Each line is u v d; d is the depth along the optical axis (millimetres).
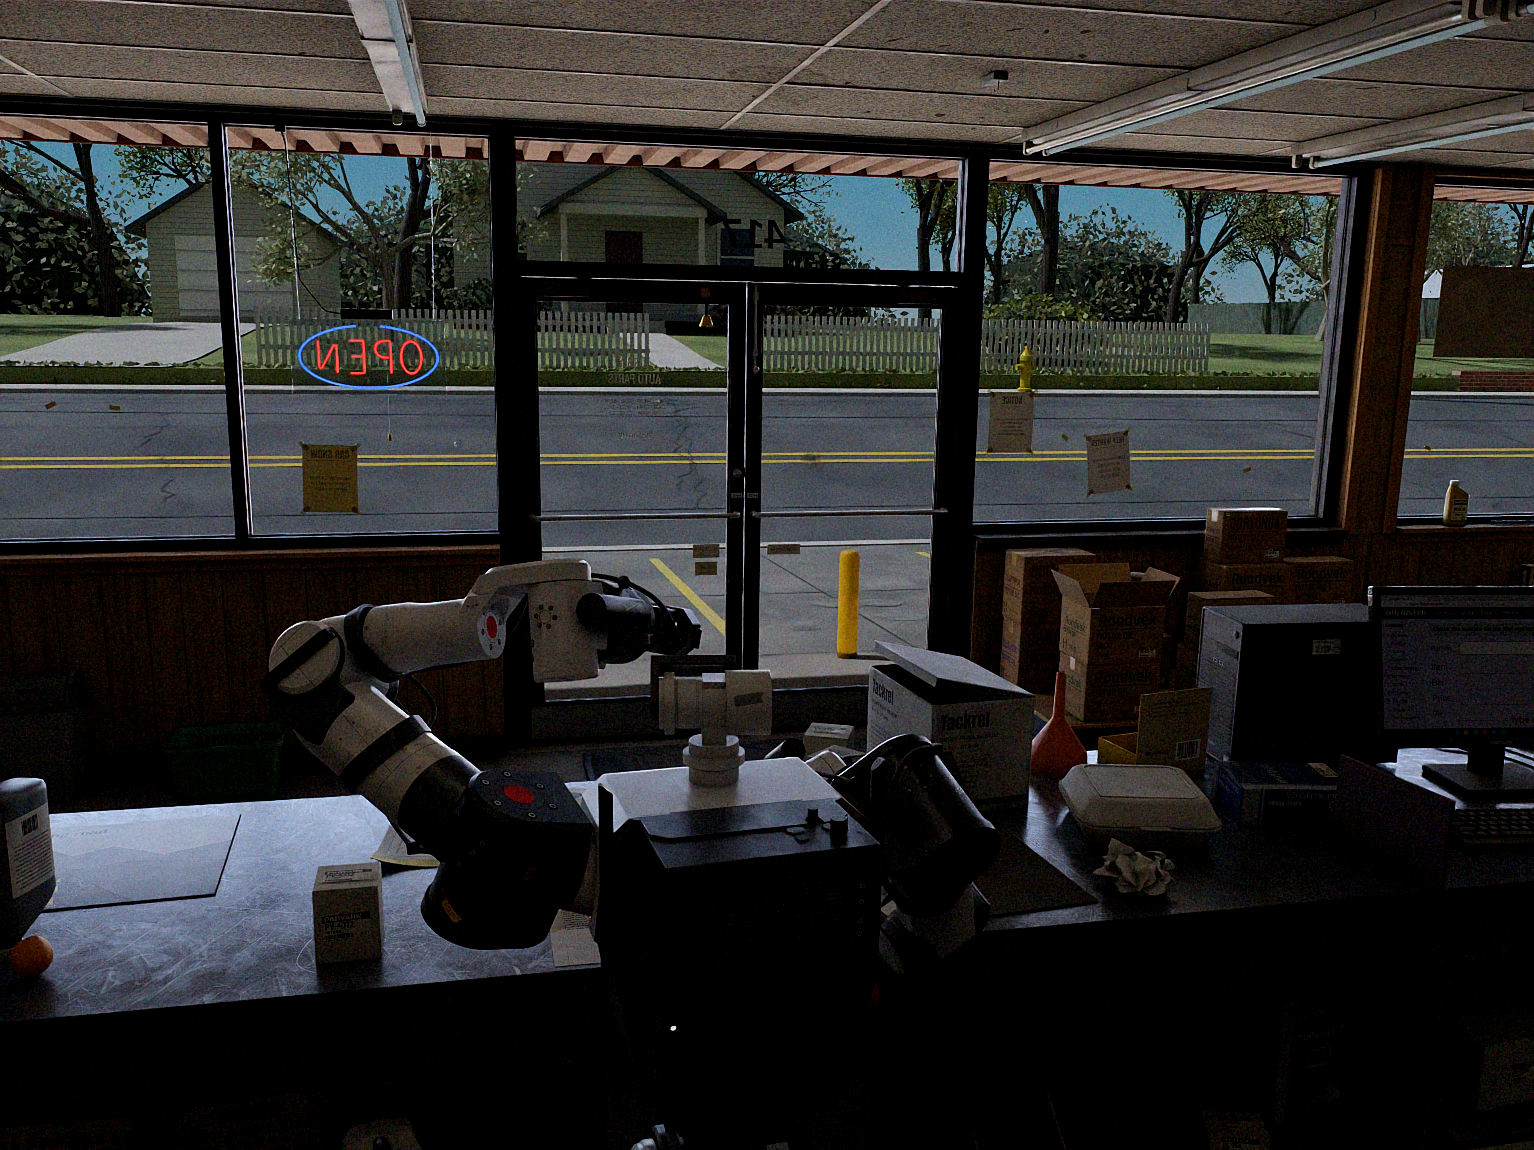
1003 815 2280
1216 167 5842
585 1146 2132
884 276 5606
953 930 1463
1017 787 2307
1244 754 2522
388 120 5027
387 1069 1686
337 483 5323
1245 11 3222
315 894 1694
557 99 4641
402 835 1288
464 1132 2163
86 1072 1600
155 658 5203
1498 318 6336
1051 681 5802
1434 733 2452
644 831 1168
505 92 4515
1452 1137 2192
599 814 1154
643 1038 1214
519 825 1171
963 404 5800
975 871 1314
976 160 5592
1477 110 4407
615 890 1195
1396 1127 2165
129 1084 1615
